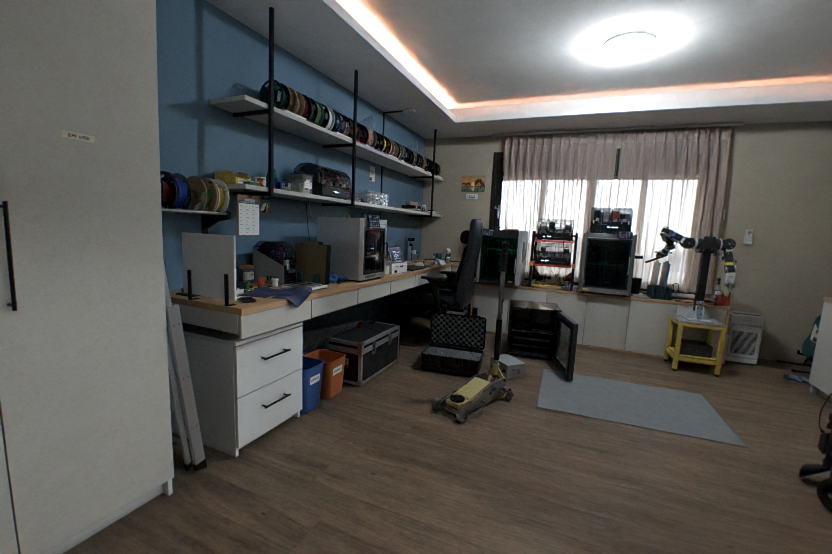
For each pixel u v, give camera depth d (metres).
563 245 4.362
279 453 1.923
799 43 2.546
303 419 2.275
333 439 2.076
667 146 3.983
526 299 4.232
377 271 2.903
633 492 1.739
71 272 1.186
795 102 3.096
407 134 4.569
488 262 4.769
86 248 1.218
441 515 1.552
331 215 3.327
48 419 1.161
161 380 1.492
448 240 5.110
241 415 1.856
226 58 2.225
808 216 3.617
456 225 5.044
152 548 1.318
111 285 1.296
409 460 1.919
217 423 1.900
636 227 4.140
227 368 1.827
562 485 1.772
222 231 2.319
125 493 1.397
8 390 1.068
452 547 1.394
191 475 1.718
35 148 1.075
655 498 1.702
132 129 1.310
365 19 2.569
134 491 1.427
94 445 1.288
